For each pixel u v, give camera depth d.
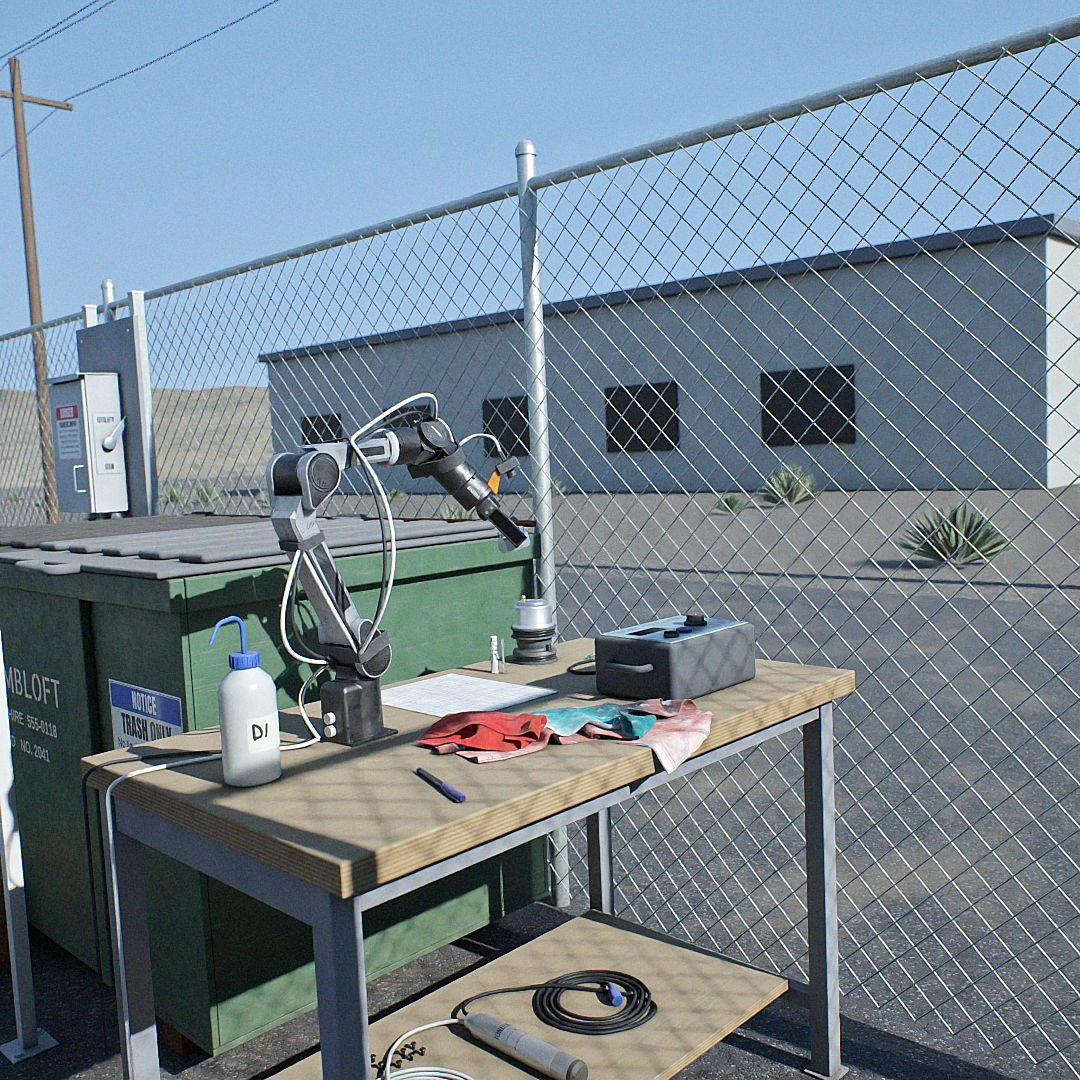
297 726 1.666
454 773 1.384
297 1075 1.740
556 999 1.930
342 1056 1.149
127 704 2.067
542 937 2.191
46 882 2.466
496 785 1.327
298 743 1.540
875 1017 2.142
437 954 2.498
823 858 1.903
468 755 1.453
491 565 2.428
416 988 2.344
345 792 1.327
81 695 2.165
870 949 2.425
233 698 1.353
